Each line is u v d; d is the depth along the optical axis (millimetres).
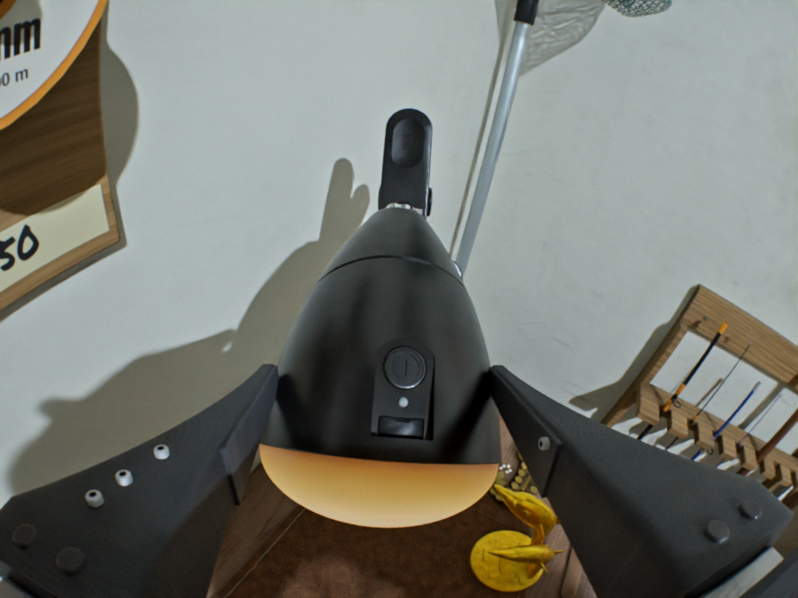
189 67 125
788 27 251
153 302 165
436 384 92
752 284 519
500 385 98
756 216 466
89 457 145
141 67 105
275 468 90
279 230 238
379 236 125
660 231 598
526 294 817
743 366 588
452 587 258
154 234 151
